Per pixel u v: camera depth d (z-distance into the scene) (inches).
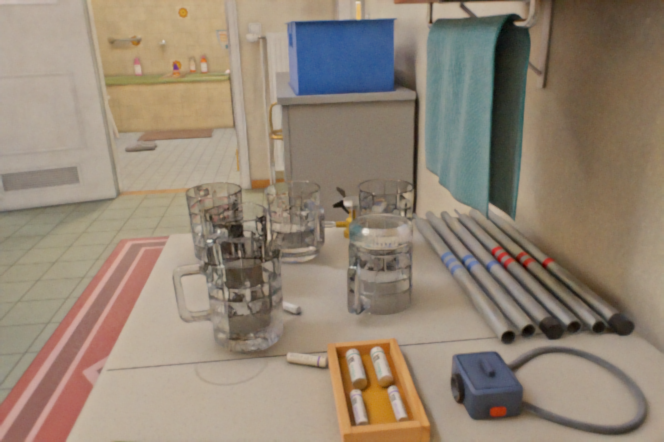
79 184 134.53
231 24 129.24
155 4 243.22
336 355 21.26
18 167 128.70
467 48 24.33
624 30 24.33
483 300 25.08
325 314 25.69
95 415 19.32
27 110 125.54
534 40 32.79
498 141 24.57
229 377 21.22
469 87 24.15
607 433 17.65
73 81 126.82
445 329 24.11
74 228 118.20
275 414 19.09
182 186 148.18
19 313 82.33
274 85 132.26
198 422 18.81
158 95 229.31
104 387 20.84
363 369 20.45
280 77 82.24
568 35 28.98
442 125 29.01
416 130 62.39
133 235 112.99
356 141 60.64
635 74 23.77
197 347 23.31
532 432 17.88
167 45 249.72
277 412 19.19
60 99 127.19
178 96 230.32
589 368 21.09
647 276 23.81
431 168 31.80
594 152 27.25
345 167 61.56
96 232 115.38
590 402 19.21
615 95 25.27
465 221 35.66
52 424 58.19
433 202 57.17
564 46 29.45
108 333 75.66
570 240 30.08
